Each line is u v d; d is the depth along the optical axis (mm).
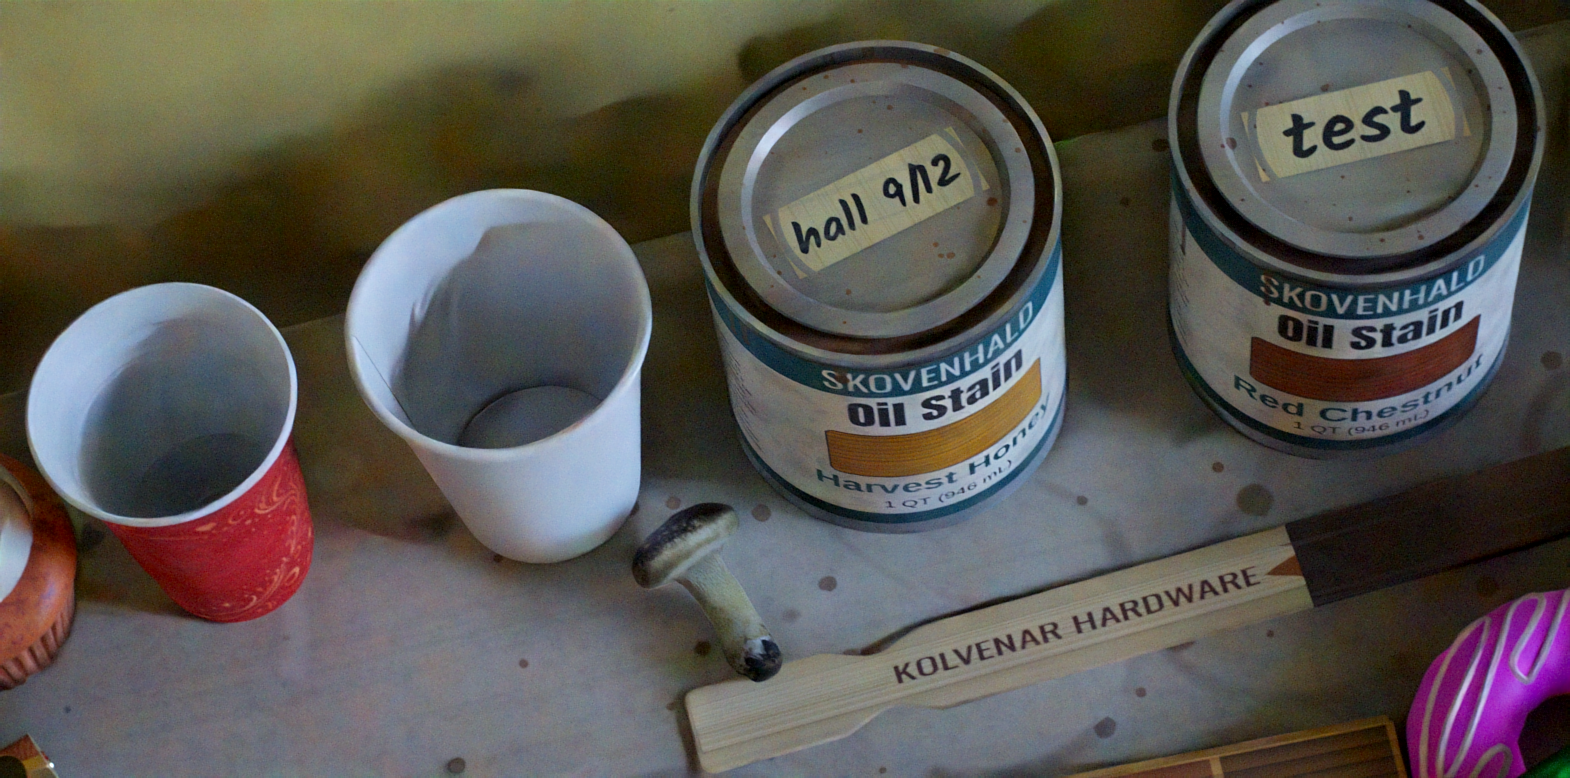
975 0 1282
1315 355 1185
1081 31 1314
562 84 1270
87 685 1248
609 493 1221
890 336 1144
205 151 1258
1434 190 1153
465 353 1245
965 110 1174
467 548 1258
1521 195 1147
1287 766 1183
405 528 1263
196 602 1233
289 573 1237
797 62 1187
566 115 1287
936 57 1186
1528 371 1255
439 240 1196
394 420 1156
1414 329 1172
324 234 1319
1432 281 1147
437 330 1226
